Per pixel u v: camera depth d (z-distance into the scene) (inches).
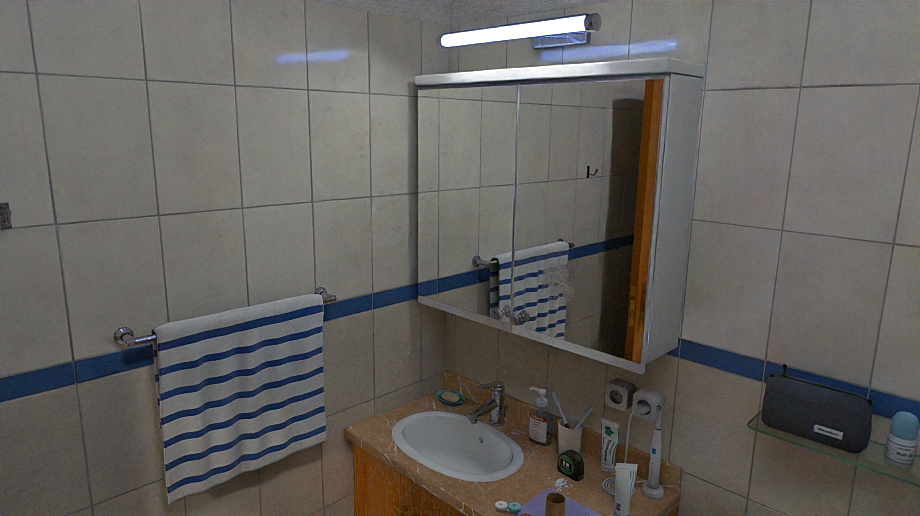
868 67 45.67
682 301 58.88
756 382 54.89
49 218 48.71
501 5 69.98
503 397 74.56
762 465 55.55
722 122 53.86
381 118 70.63
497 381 74.78
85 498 54.00
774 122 50.84
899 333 46.62
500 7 70.12
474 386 80.89
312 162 65.02
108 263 52.32
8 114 45.77
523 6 67.80
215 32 55.66
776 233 51.93
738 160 53.33
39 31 46.32
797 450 53.18
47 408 50.74
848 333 49.10
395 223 74.65
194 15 54.13
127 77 51.11
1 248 46.77
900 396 47.21
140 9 51.02
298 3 61.03
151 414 57.00
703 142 55.30
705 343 57.81
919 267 45.16
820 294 50.16
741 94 52.40
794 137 49.98
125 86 51.11
